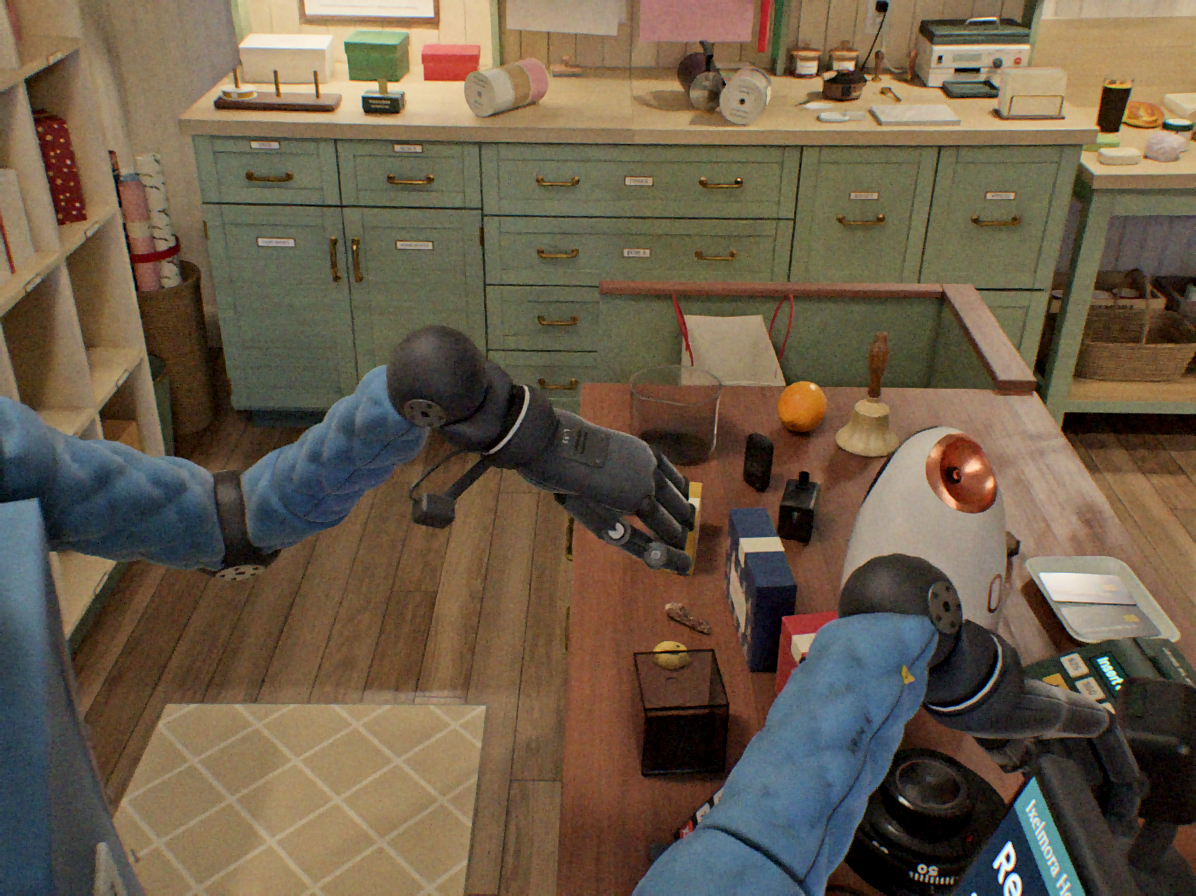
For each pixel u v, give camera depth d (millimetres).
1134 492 3313
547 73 3535
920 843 1009
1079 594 1352
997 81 3368
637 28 3548
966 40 3340
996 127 3039
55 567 2528
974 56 3338
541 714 2537
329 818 2292
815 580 1381
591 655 1264
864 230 3188
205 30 3599
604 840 1054
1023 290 3264
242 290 3312
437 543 3075
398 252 3248
